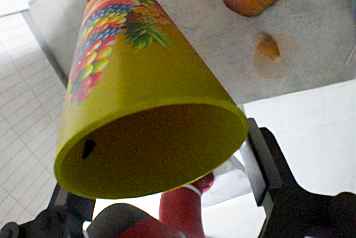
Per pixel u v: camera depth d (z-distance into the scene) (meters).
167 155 0.124
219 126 0.104
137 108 0.051
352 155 1.405
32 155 1.161
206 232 2.447
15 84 1.141
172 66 0.064
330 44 0.307
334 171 1.526
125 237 0.323
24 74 1.209
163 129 0.134
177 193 0.575
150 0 0.117
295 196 0.061
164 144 0.128
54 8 1.249
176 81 0.058
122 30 0.079
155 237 0.351
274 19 0.308
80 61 0.078
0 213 0.895
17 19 1.204
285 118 1.360
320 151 1.448
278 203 0.062
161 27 0.086
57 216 0.071
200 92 0.057
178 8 0.330
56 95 1.425
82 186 0.085
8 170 1.002
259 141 0.083
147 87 0.055
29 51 1.268
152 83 0.056
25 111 1.175
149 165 0.120
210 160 0.109
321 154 1.462
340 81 0.336
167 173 0.117
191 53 0.079
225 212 2.117
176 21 0.342
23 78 1.199
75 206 0.081
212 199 0.755
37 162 1.182
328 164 1.499
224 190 0.712
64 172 0.071
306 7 0.287
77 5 1.213
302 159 1.524
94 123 0.050
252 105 1.359
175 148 0.124
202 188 0.640
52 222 0.070
